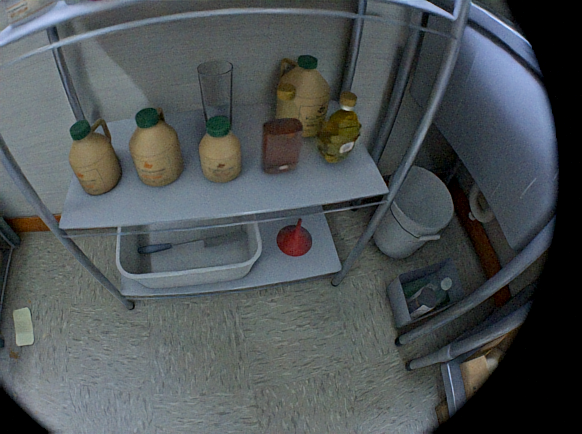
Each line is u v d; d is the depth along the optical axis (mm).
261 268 803
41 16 253
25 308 772
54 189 870
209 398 650
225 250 840
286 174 554
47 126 683
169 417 596
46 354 674
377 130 873
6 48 476
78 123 457
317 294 877
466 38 395
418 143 425
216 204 509
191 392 661
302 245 824
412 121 859
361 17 260
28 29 214
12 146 699
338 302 852
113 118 713
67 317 788
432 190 903
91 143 465
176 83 672
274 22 585
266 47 632
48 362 655
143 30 555
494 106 367
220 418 604
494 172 391
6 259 873
